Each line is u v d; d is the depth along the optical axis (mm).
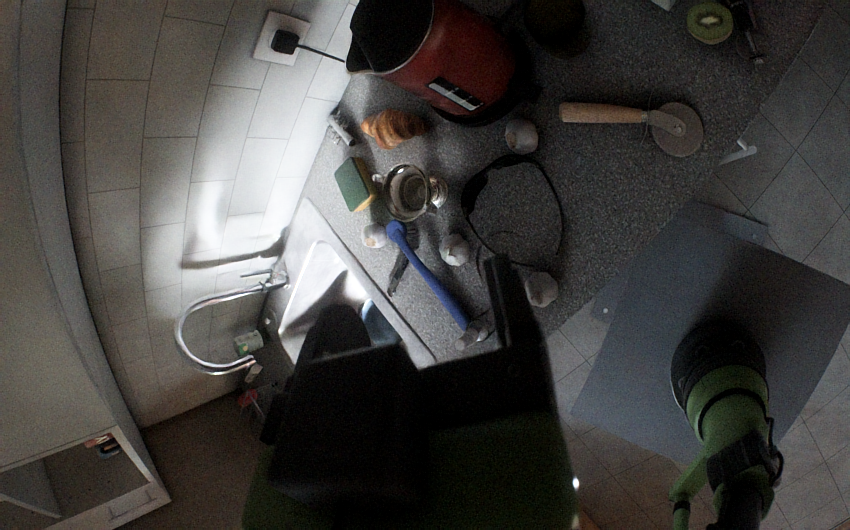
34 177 146
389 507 60
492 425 73
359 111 634
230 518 993
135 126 390
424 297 622
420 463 66
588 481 1371
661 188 354
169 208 548
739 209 851
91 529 545
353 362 78
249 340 995
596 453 1332
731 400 299
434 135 543
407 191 541
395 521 62
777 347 365
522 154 461
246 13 390
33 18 90
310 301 996
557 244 456
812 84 561
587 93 385
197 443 1135
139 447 612
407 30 286
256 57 453
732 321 418
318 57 543
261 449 1280
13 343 160
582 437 1369
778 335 363
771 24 207
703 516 991
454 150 527
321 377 78
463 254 519
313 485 56
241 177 632
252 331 1031
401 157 594
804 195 676
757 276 383
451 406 82
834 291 287
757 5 210
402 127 533
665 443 511
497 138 479
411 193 544
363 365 76
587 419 614
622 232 396
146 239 549
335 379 75
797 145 660
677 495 379
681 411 489
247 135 568
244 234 760
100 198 416
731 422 276
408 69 320
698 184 323
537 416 71
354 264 717
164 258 618
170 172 498
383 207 642
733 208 865
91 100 307
